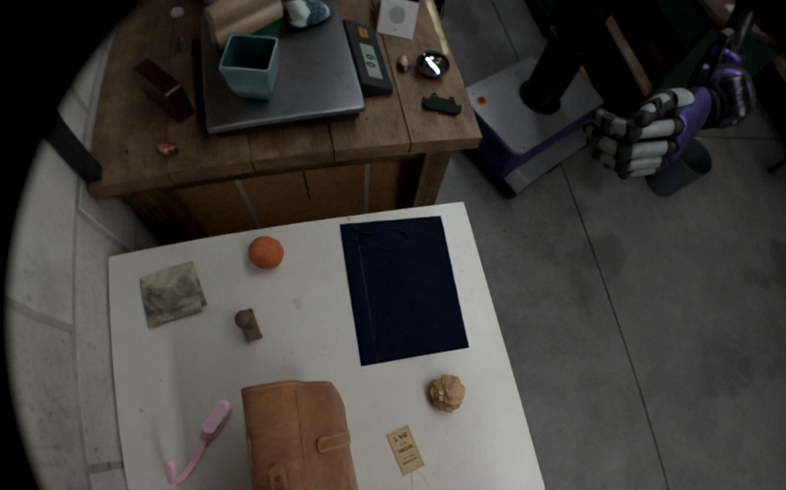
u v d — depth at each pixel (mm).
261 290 722
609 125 614
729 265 2048
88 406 543
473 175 1837
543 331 1703
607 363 1728
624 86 1882
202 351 673
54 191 519
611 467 1608
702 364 1838
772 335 1995
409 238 804
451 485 703
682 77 1498
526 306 1717
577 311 1764
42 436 415
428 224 825
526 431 757
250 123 665
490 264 1734
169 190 776
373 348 735
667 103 578
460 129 811
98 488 516
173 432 629
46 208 495
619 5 1788
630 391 1717
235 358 682
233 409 660
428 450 710
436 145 807
